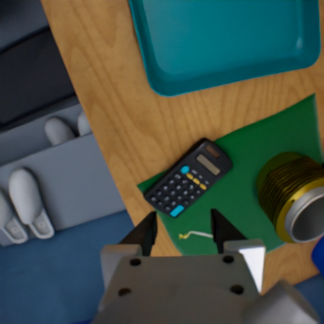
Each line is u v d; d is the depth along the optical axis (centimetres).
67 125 117.2
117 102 35.8
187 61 34.5
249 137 41.2
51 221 100.3
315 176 36.4
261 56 35.5
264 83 37.6
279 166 41.1
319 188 35.9
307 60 34.6
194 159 39.7
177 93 33.5
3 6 97.6
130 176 41.2
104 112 36.1
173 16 31.5
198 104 37.7
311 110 40.7
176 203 42.7
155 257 16.2
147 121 37.7
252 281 12.9
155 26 31.8
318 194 35.0
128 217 101.9
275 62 35.4
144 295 9.2
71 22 30.1
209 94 37.2
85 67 33.0
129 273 14.5
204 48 34.0
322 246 55.6
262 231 51.6
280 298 7.5
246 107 39.0
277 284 8.0
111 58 33.0
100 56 32.7
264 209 42.1
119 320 8.2
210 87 33.6
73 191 97.5
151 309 8.2
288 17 33.3
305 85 38.7
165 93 33.4
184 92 33.5
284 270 59.9
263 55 35.4
